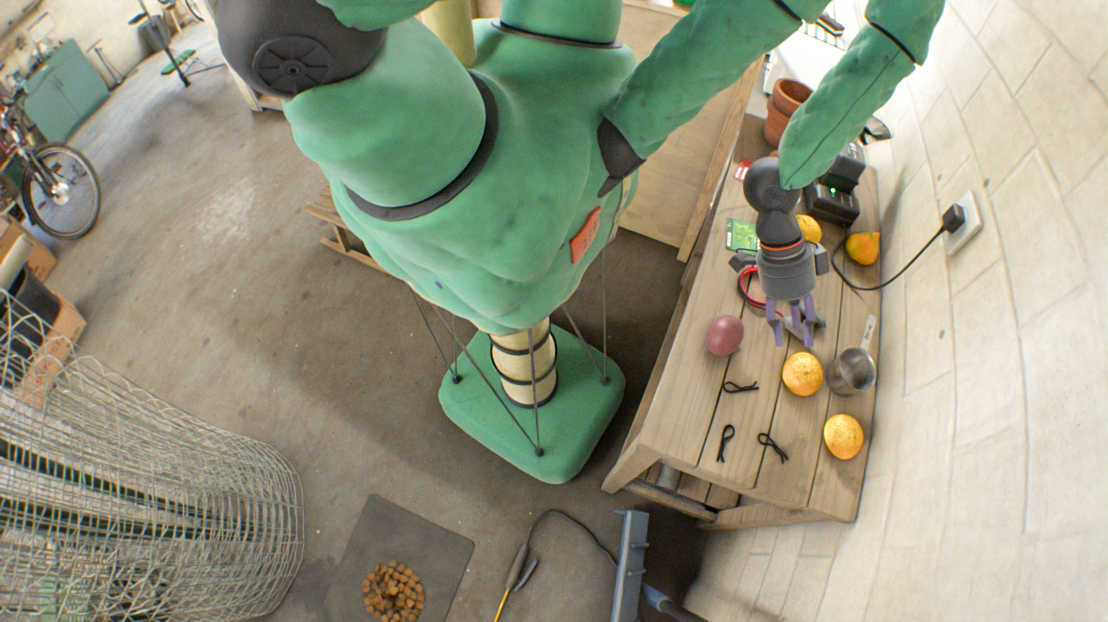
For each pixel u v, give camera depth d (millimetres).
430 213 352
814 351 704
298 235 1811
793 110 831
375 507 1282
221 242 1801
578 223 458
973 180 515
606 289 1690
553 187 389
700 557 1232
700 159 1349
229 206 1917
